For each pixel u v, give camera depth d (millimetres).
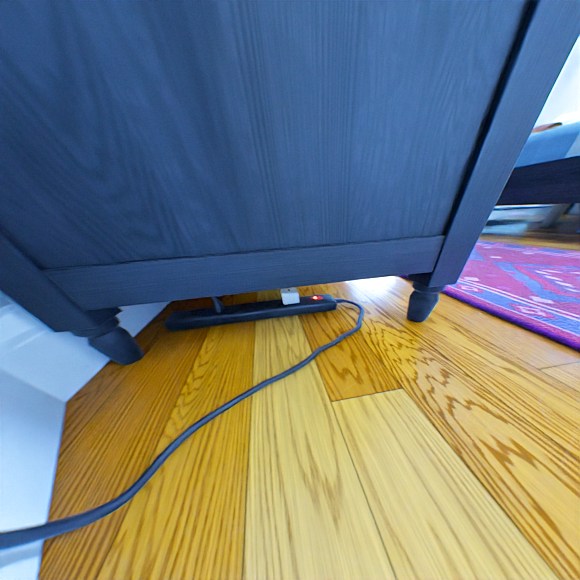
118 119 130
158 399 216
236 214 177
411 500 130
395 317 345
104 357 274
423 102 151
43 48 109
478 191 196
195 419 192
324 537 118
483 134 169
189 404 208
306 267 218
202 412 198
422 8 123
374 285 493
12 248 159
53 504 139
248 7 112
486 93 154
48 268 178
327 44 126
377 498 132
